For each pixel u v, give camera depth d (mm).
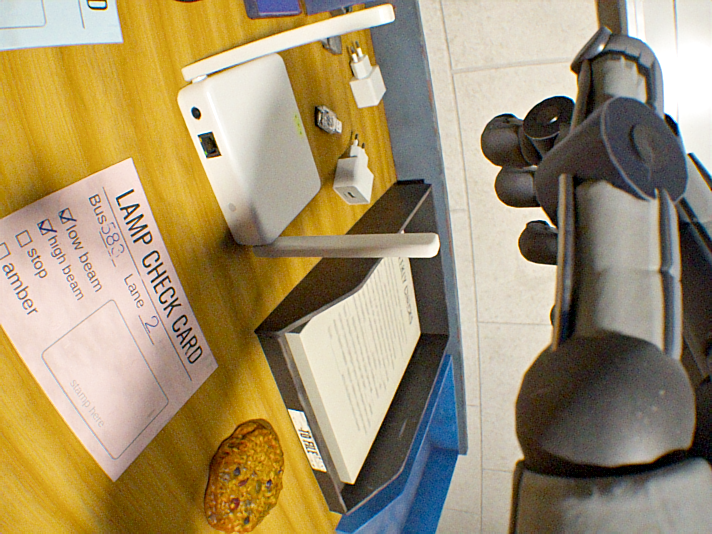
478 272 660
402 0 490
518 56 493
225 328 293
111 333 206
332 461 429
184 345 254
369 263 385
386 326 523
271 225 292
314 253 284
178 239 254
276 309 344
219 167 262
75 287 187
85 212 192
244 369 311
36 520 157
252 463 290
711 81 389
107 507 195
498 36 491
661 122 50
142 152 226
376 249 263
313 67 399
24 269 163
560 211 53
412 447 529
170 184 247
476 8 485
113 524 197
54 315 176
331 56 432
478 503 932
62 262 181
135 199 221
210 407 276
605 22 428
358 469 451
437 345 651
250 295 319
